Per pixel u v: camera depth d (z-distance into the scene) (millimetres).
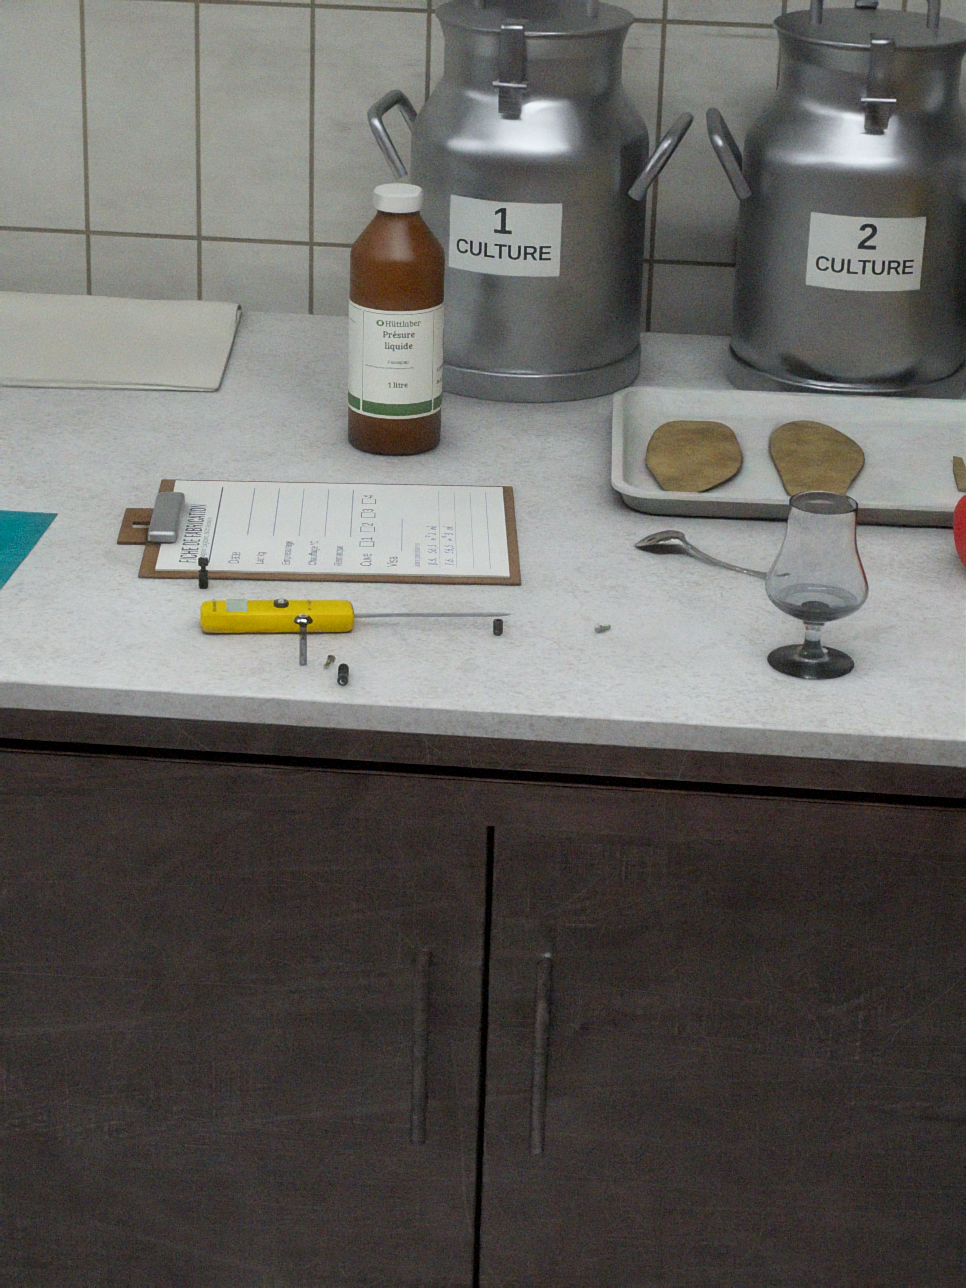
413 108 2799
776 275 2685
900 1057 2210
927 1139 2236
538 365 2700
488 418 2667
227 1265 2340
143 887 2209
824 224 2636
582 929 2190
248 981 2234
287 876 2194
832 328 2672
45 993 2254
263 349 2848
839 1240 2280
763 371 2734
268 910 2207
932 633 2211
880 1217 2268
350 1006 2234
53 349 2814
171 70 2937
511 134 2626
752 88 2893
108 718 2124
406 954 2212
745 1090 2233
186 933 2222
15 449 2548
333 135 2949
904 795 2115
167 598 2233
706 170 2930
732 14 2866
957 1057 2206
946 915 2159
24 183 2997
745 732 2045
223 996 2241
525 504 2454
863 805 2104
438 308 2527
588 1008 2216
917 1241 2274
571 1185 2281
